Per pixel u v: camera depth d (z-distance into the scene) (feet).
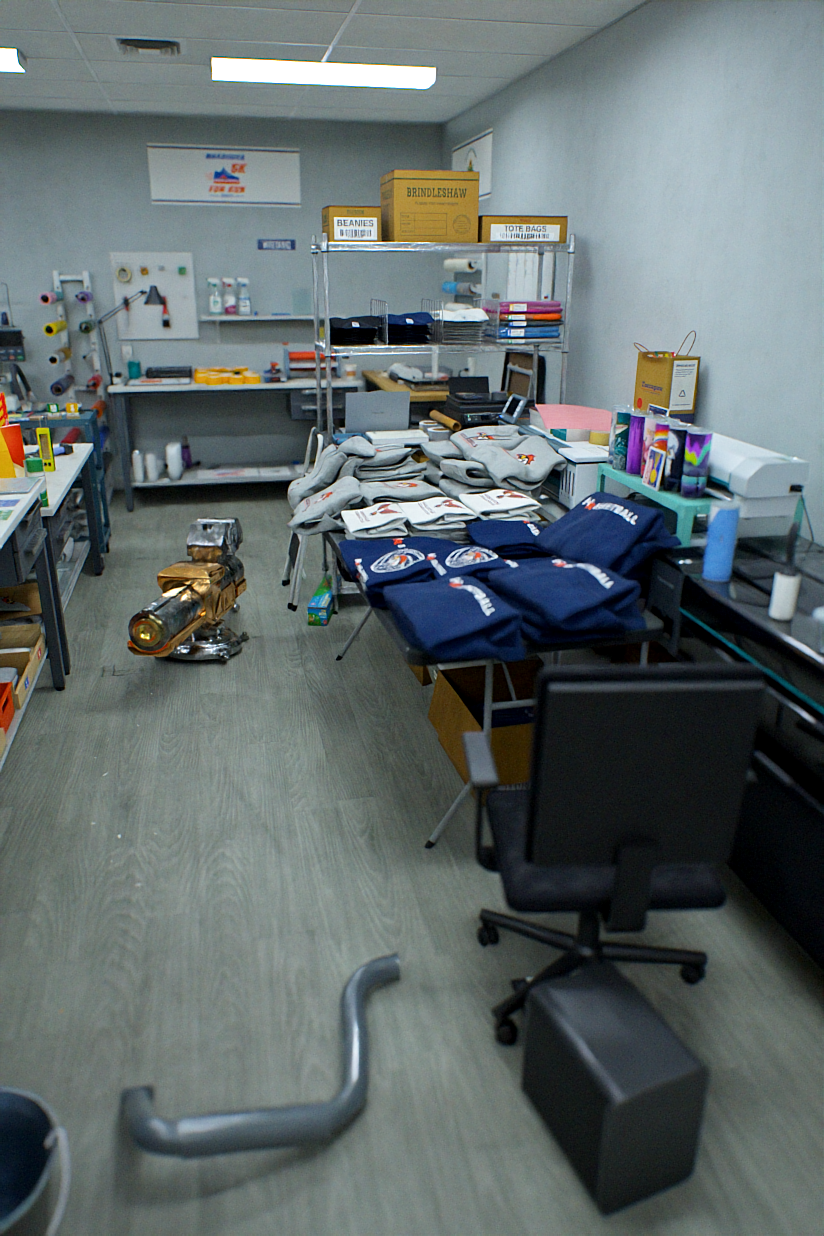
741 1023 7.052
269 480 22.457
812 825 6.668
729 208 10.675
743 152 10.321
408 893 8.517
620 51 13.053
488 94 18.578
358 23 13.216
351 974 7.274
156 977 7.505
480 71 16.418
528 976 7.519
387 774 10.522
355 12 12.650
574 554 8.596
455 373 23.101
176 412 23.749
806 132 9.239
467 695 11.165
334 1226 5.554
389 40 14.197
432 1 12.127
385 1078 6.570
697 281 11.484
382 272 23.576
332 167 22.451
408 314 14.421
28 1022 7.056
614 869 6.509
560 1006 5.913
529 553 9.803
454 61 15.629
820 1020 7.081
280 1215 5.618
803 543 8.580
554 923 8.128
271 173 22.209
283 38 14.080
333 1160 5.965
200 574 12.918
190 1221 5.583
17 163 21.042
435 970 7.582
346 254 23.237
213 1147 5.643
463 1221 5.584
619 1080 5.373
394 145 22.565
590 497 9.310
